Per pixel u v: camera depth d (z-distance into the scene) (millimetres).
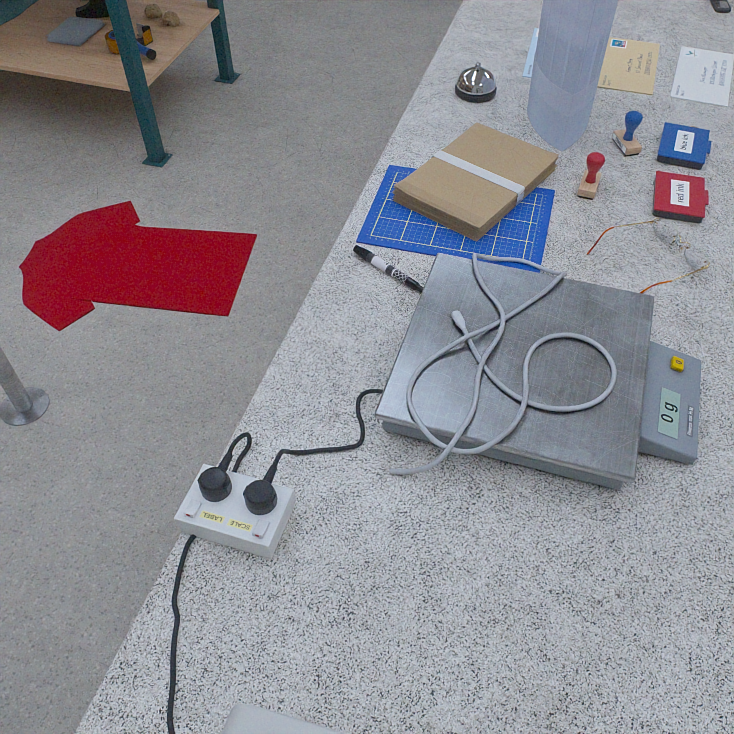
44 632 1744
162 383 2225
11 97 3283
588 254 1202
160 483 2002
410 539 881
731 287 1149
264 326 2372
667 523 891
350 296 1146
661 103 1490
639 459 950
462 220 1214
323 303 1137
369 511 906
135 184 2863
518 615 821
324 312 1124
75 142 3051
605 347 1000
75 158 2978
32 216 2744
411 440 972
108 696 770
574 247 1213
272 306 2429
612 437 905
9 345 2331
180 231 2671
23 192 2838
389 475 938
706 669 781
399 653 795
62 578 1830
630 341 1006
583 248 1212
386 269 1167
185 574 856
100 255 2588
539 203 1283
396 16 3741
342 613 824
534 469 942
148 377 2241
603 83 1536
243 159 2961
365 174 2888
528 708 758
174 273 2526
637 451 893
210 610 828
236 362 2275
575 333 1017
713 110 1472
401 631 811
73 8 3127
